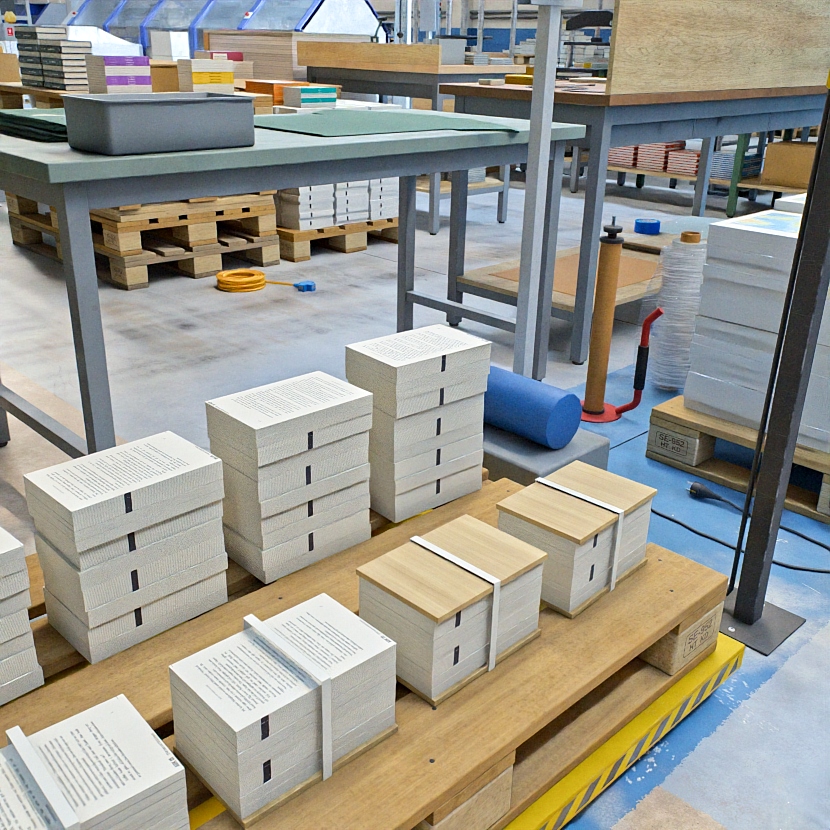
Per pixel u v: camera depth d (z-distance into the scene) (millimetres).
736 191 5774
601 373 2617
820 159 1404
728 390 2249
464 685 1175
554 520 1318
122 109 1685
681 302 2730
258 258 4308
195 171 1793
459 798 1044
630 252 3854
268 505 1342
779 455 1575
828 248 1433
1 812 818
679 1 2792
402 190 3124
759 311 2147
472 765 1051
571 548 1285
